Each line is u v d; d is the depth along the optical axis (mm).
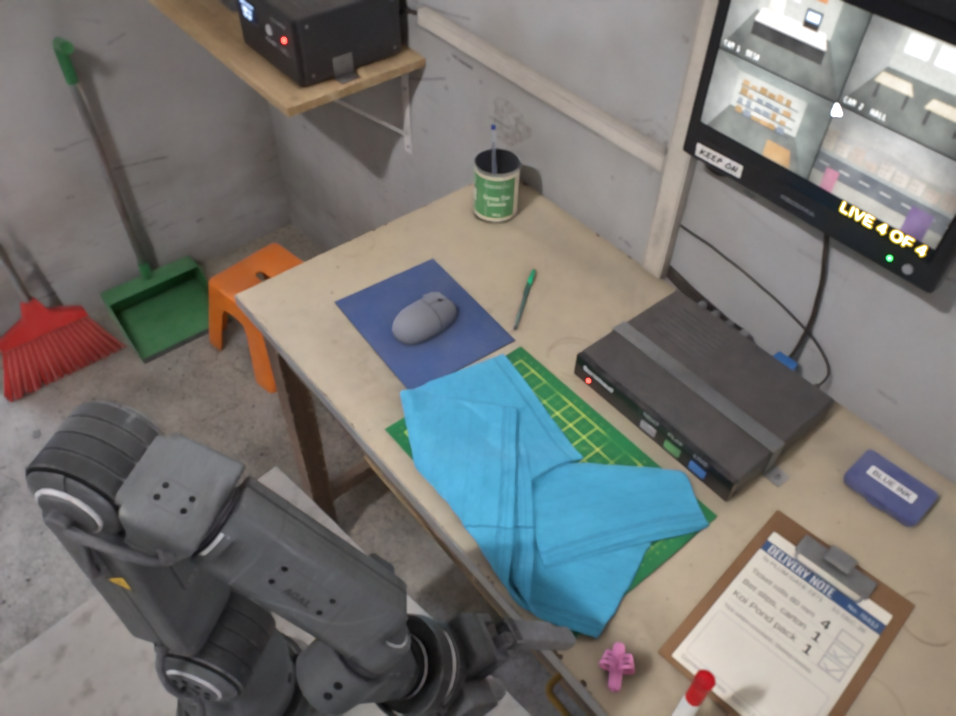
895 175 805
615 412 1070
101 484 410
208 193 2253
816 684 826
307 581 452
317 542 459
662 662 843
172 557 426
